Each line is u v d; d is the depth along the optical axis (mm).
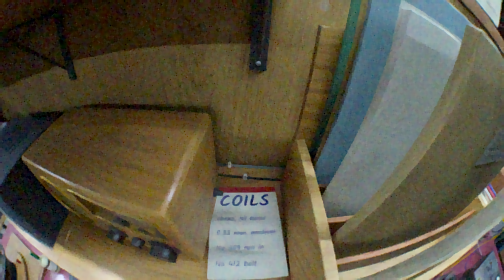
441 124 51
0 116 213
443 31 59
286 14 177
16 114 240
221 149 316
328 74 172
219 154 325
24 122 170
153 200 110
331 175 202
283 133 292
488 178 100
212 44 201
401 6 82
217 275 183
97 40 178
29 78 186
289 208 237
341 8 167
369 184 153
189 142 159
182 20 179
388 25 94
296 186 213
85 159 128
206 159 197
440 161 65
